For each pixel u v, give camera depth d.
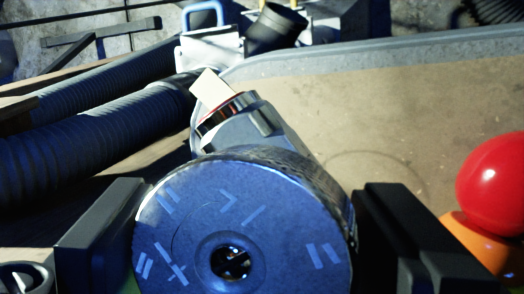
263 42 0.697
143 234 0.078
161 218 0.076
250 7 1.204
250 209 0.068
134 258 0.079
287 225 0.066
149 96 0.532
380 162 0.315
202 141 0.129
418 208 0.070
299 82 0.332
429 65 0.282
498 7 0.864
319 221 0.064
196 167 0.072
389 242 0.063
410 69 0.288
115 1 1.456
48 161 0.410
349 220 0.068
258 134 0.118
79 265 0.067
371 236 0.072
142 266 0.079
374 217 0.071
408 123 0.298
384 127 0.307
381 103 0.304
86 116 0.464
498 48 0.260
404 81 0.292
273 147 0.082
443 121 0.286
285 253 0.067
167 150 0.575
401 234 0.065
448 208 0.298
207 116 0.127
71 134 0.430
